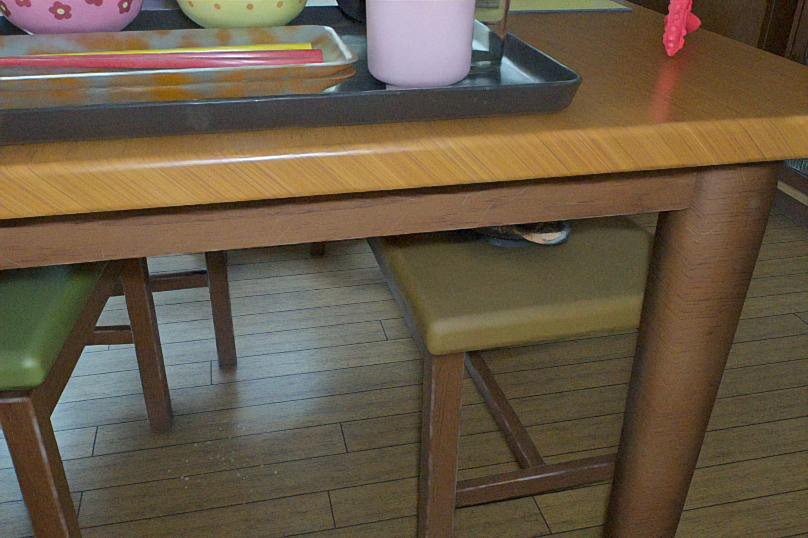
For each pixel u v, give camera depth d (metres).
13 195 0.388
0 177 0.383
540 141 0.441
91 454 1.204
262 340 1.491
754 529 1.089
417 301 0.790
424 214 0.543
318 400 1.330
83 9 0.518
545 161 0.447
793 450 1.235
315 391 1.352
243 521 1.089
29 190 0.388
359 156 0.420
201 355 1.444
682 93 0.517
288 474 1.172
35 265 0.496
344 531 1.075
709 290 0.613
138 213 0.495
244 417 1.288
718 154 0.472
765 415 1.311
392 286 0.986
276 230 0.523
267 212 0.515
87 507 1.108
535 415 1.303
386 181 0.431
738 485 1.164
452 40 0.451
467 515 1.104
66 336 0.761
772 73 0.568
